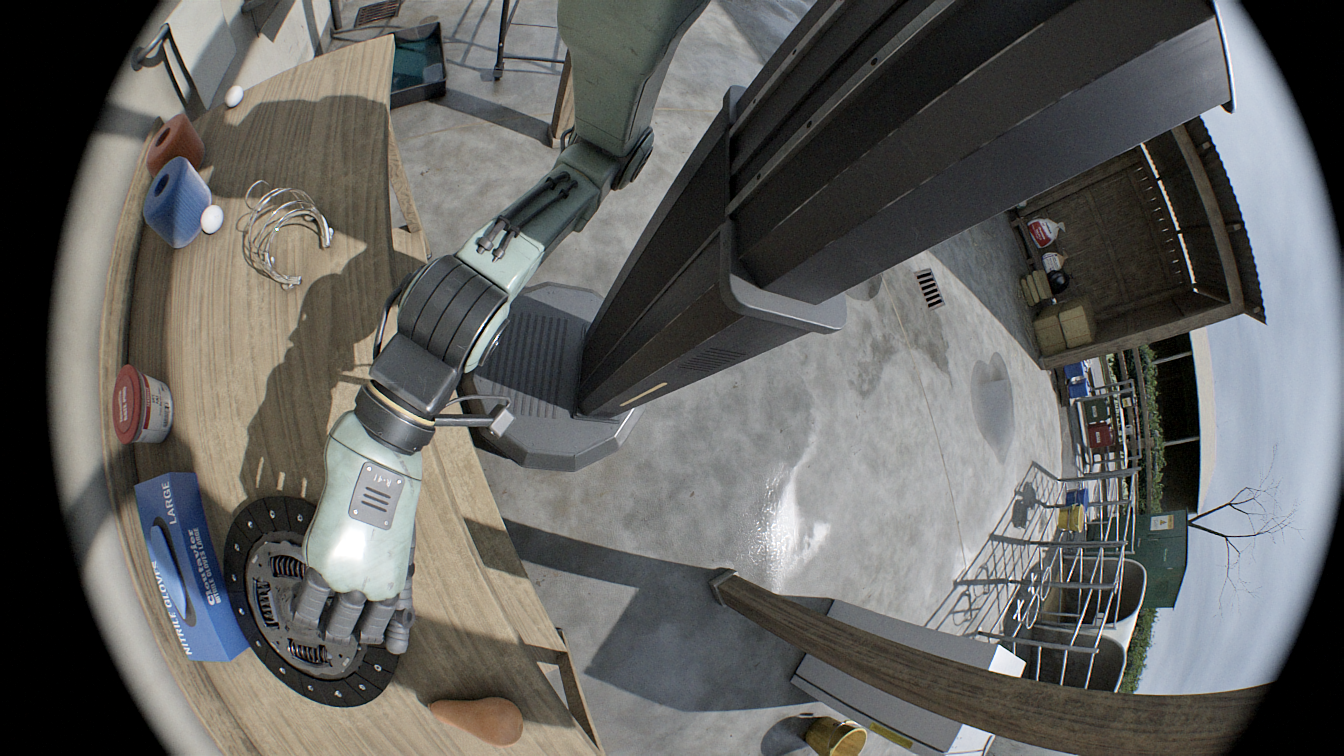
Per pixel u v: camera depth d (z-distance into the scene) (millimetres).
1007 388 2802
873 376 1973
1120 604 2318
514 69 1435
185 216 180
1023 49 83
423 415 226
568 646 1020
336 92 357
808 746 1375
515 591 926
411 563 229
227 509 223
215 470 222
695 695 1241
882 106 157
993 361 2741
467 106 1307
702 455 1472
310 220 332
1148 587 2306
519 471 1183
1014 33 83
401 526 209
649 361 495
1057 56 74
